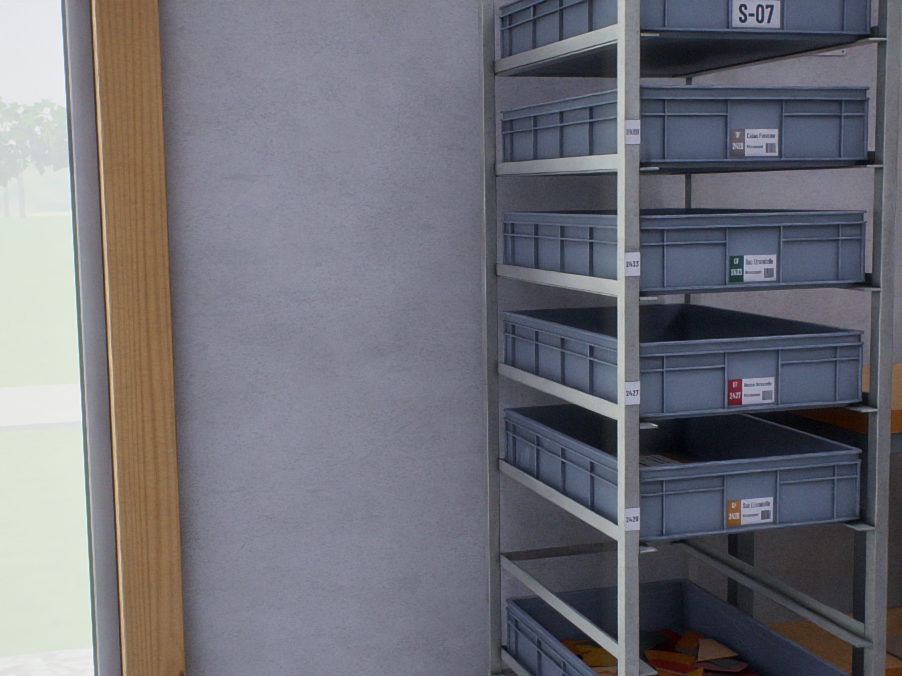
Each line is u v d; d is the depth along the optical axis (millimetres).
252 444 2549
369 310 2591
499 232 2655
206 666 2569
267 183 2504
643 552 1958
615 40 1948
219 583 2559
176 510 2423
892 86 2000
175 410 2406
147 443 2394
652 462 2494
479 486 2701
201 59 2443
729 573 2486
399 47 2552
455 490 2686
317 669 2638
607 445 2600
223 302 2503
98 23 2292
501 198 2648
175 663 2454
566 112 2174
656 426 1942
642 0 1898
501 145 2636
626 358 1915
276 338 2541
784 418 2493
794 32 1968
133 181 2338
